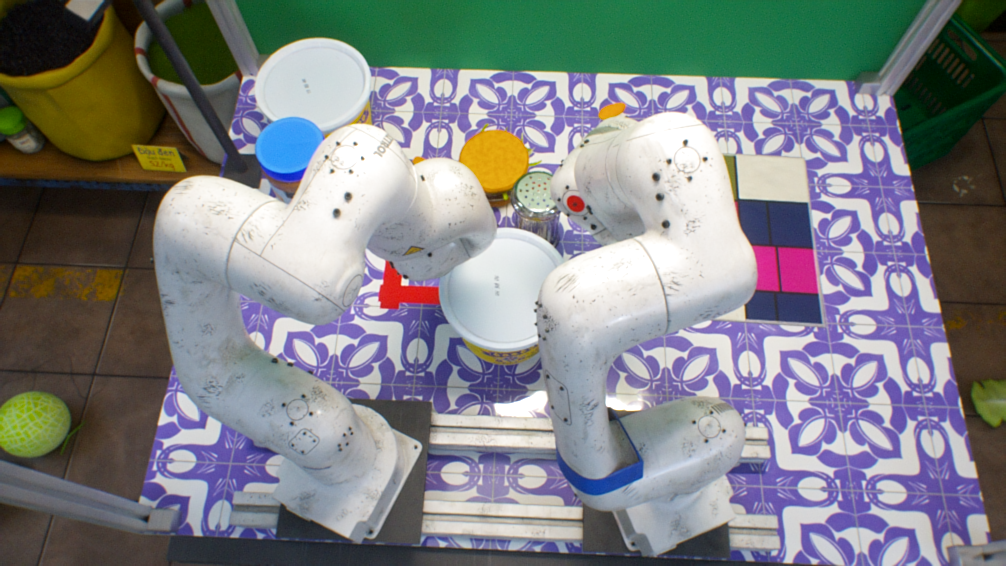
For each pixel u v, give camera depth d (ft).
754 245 3.638
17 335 6.217
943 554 3.036
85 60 4.934
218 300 2.120
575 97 4.041
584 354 1.781
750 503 3.128
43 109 5.131
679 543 2.919
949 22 6.363
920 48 3.692
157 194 6.794
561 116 3.988
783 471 3.183
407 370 3.389
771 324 3.470
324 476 2.516
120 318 6.274
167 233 1.847
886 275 3.573
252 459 3.223
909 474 3.173
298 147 3.253
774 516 2.978
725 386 3.345
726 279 1.783
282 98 3.567
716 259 1.775
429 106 4.023
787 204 3.736
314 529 2.952
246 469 3.205
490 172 3.577
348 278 1.816
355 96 3.569
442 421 3.153
